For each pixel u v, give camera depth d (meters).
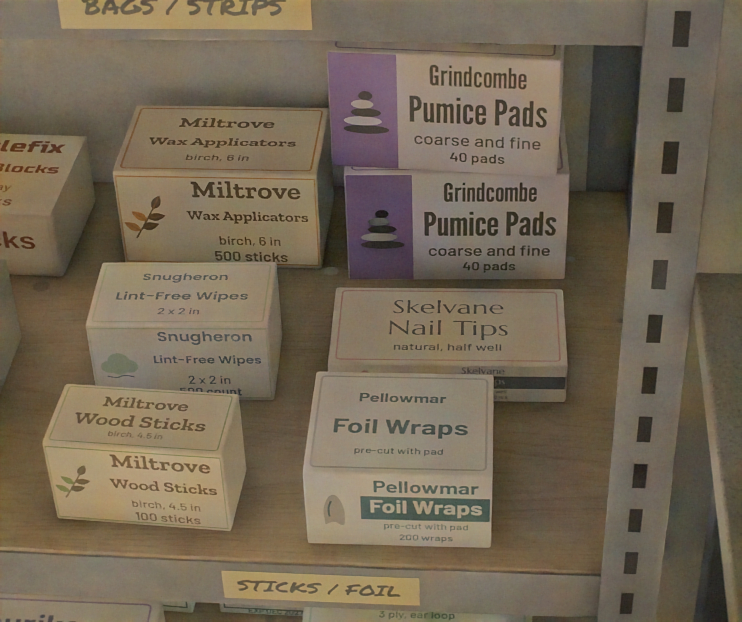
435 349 1.200
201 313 1.184
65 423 1.096
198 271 1.223
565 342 1.203
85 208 1.394
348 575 1.090
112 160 1.443
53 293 1.324
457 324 1.222
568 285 1.312
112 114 1.414
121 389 1.121
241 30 0.849
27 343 1.275
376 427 1.092
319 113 1.354
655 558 1.055
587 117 1.379
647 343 0.949
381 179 1.266
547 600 1.090
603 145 1.390
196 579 1.104
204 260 1.342
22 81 1.400
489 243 1.299
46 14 0.852
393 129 1.245
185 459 1.075
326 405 1.110
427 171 1.264
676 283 0.922
